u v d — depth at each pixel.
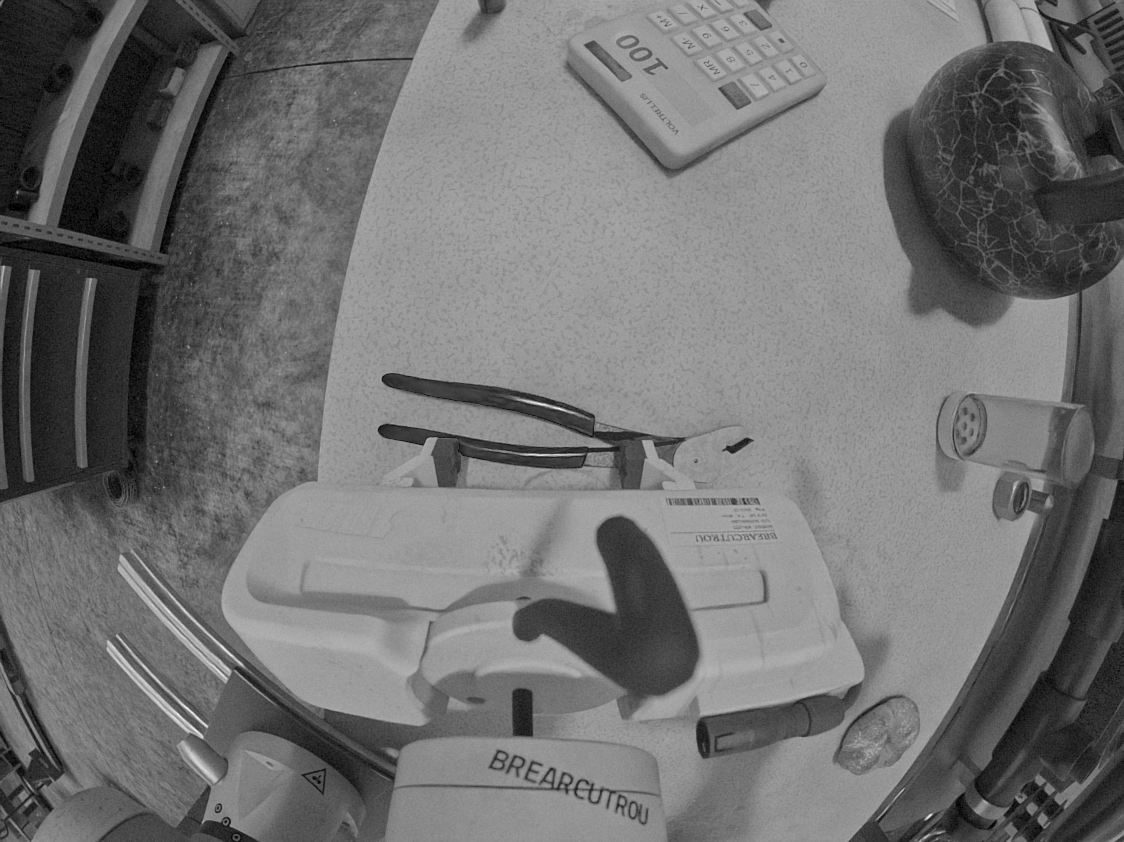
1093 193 0.072
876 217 0.207
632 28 0.174
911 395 0.223
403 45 0.964
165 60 0.817
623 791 0.061
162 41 0.787
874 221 0.208
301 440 1.124
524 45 0.192
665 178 0.205
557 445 0.223
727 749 0.083
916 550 0.237
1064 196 0.088
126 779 1.439
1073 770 0.143
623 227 0.209
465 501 0.141
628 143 0.202
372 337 0.214
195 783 1.379
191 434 1.115
